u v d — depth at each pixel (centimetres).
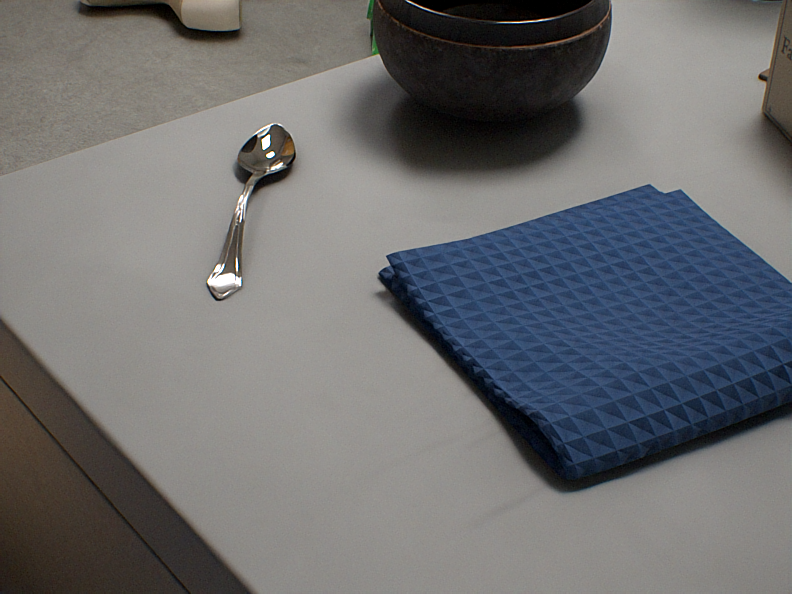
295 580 47.6
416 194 67.6
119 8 297.4
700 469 52.5
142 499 52.4
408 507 50.6
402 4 69.1
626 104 75.5
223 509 50.3
